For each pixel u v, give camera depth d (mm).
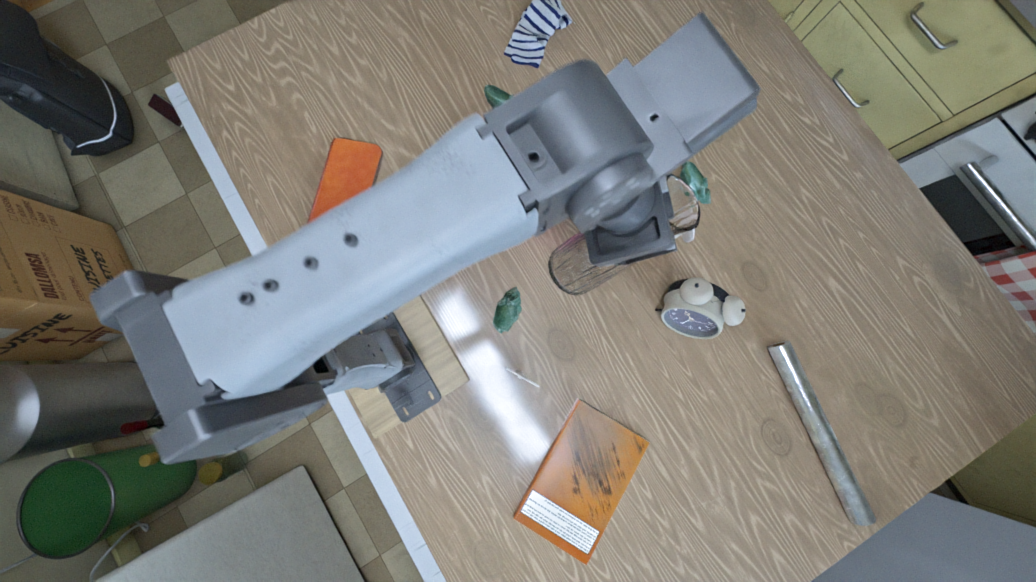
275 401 206
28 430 923
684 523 607
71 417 1007
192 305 166
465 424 624
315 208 664
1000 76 669
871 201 695
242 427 180
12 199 1089
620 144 165
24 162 1266
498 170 167
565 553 597
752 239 680
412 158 692
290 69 715
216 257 1372
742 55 736
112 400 1112
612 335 650
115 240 1355
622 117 169
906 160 840
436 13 739
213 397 167
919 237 686
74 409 1013
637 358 645
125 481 1015
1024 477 1007
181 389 163
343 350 342
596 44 734
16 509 1022
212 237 1383
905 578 816
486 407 628
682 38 208
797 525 609
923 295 670
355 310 173
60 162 1398
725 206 689
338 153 680
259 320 167
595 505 595
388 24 733
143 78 1473
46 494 1019
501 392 633
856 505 585
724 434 629
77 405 1021
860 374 647
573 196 181
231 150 689
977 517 774
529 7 721
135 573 655
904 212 693
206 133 693
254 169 684
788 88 727
